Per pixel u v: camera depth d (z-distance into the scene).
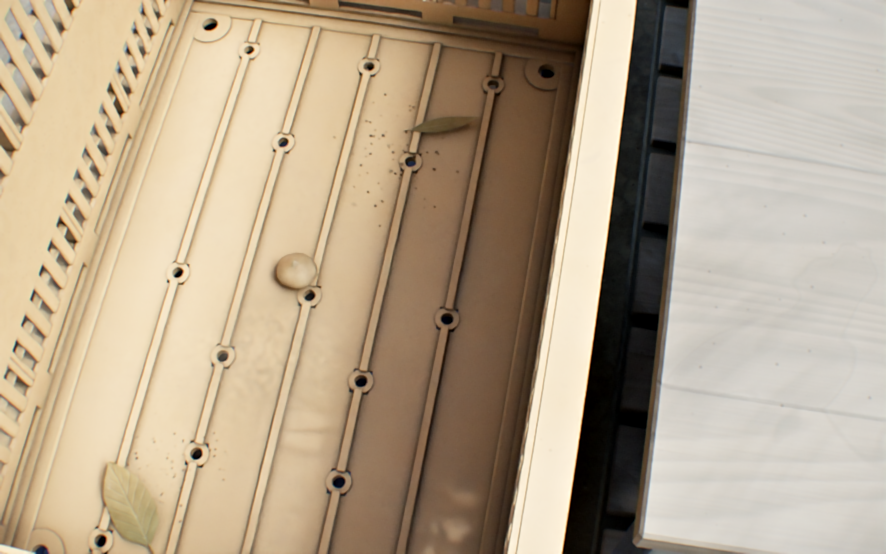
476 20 0.854
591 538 1.215
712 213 0.544
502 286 0.763
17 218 0.639
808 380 0.506
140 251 0.774
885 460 0.489
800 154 0.559
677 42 1.261
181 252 0.770
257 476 0.705
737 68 0.582
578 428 0.446
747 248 0.536
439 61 0.844
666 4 1.305
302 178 0.800
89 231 0.751
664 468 0.489
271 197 0.793
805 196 0.548
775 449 0.492
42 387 0.710
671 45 1.259
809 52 0.587
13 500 0.685
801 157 0.558
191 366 0.737
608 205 0.489
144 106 0.816
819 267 0.531
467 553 0.684
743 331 0.517
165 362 0.738
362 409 0.725
